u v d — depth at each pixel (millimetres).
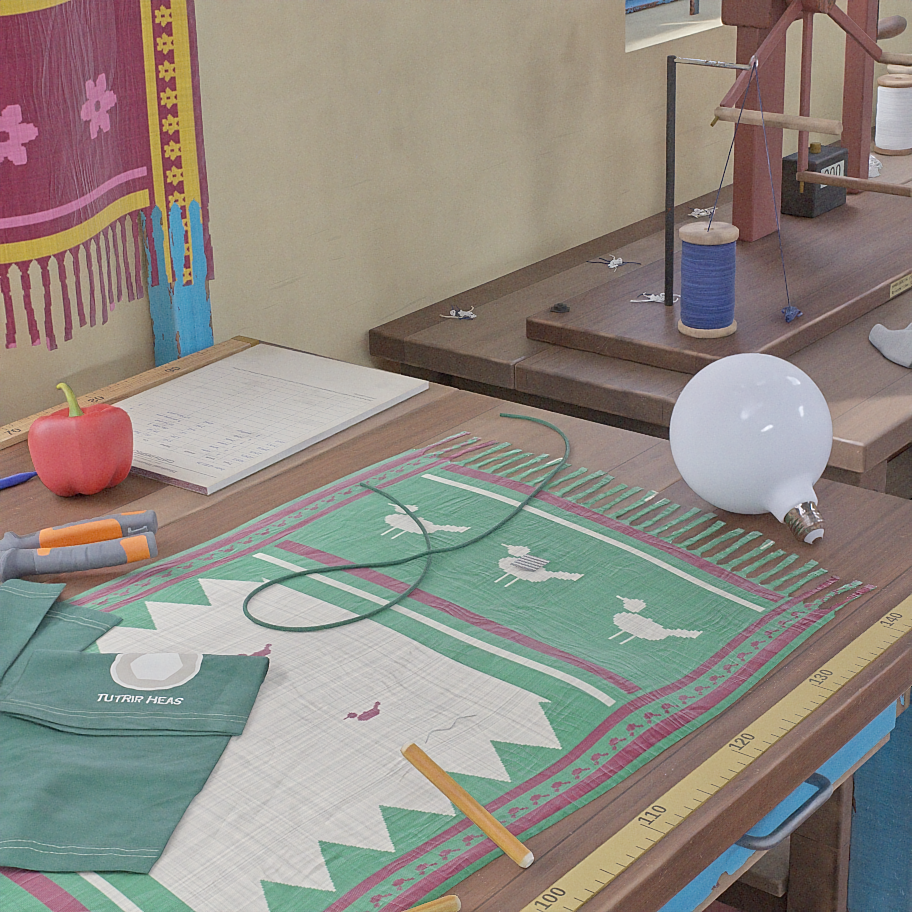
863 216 2399
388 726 1187
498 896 1018
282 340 2047
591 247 2400
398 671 1252
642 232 2458
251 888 1031
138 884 1038
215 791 1124
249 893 1027
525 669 1228
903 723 1440
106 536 1436
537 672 1222
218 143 1908
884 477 1855
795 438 1403
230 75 1901
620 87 2453
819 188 2389
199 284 1860
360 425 1678
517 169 2315
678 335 1986
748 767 1131
